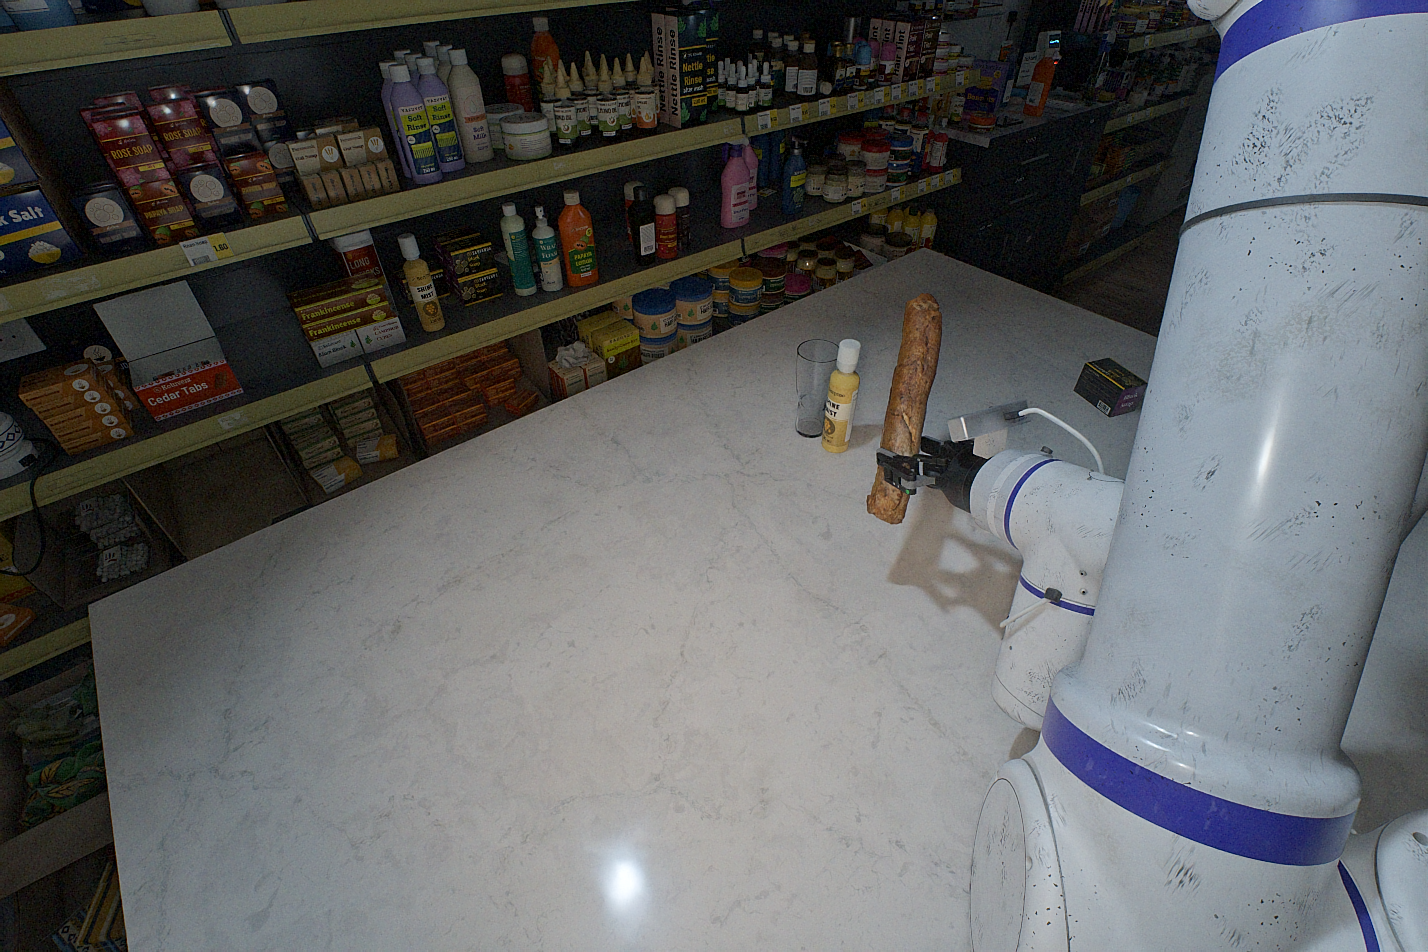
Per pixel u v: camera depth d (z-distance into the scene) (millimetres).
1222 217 339
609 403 1243
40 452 1111
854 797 697
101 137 927
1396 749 724
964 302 1540
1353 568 309
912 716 766
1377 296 294
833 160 2003
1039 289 3059
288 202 1172
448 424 1577
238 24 929
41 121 1103
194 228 1053
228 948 594
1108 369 1205
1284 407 312
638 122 1457
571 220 1460
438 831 674
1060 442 1146
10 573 1084
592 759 731
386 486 1073
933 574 926
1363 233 294
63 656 1568
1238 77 338
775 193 2045
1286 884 318
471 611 884
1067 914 350
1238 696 326
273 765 725
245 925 608
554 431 1180
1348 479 304
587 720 766
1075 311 1506
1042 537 598
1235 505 325
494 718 768
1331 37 299
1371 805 679
